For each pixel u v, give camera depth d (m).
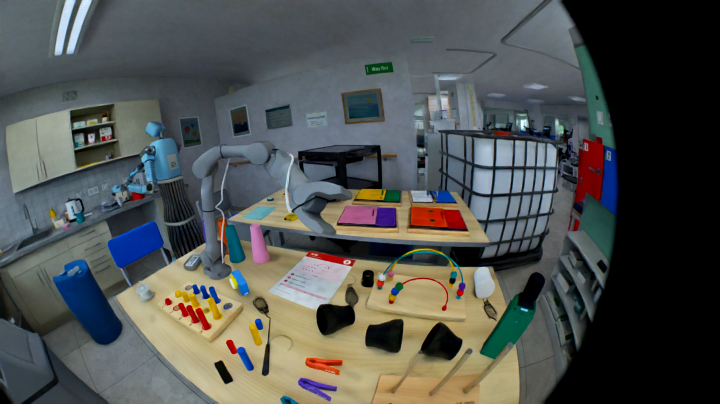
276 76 3.899
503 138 0.859
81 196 1.721
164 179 1.680
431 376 0.252
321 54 2.824
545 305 0.390
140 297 0.669
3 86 0.515
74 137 1.494
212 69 2.859
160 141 1.618
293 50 2.592
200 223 3.318
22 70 0.621
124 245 1.102
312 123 2.683
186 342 0.478
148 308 0.614
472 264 1.190
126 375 0.773
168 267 0.900
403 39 2.052
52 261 1.056
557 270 0.393
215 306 0.543
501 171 0.942
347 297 0.601
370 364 0.351
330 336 0.467
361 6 1.396
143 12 1.014
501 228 1.020
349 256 1.278
